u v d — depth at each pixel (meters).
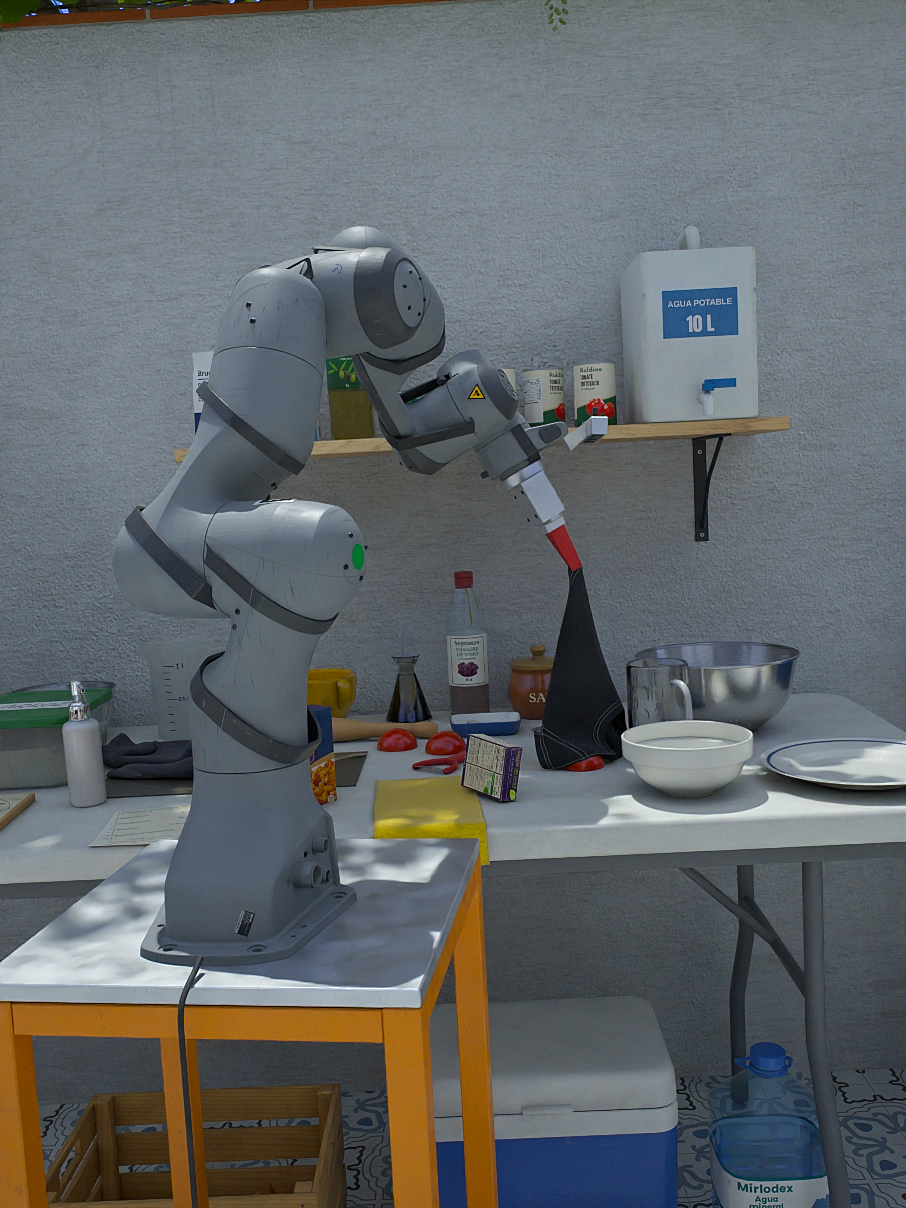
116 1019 0.964
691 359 1.874
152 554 1.074
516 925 2.226
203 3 3.321
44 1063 2.268
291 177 2.088
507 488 1.686
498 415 1.574
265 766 1.074
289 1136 1.889
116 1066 2.267
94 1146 1.865
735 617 2.159
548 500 1.651
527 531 2.148
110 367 2.128
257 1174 1.897
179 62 2.070
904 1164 1.936
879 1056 2.243
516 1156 1.625
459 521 2.148
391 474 2.141
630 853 1.429
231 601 1.054
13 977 0.986
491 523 2.147
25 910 2.237
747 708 1.775
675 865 1.474
